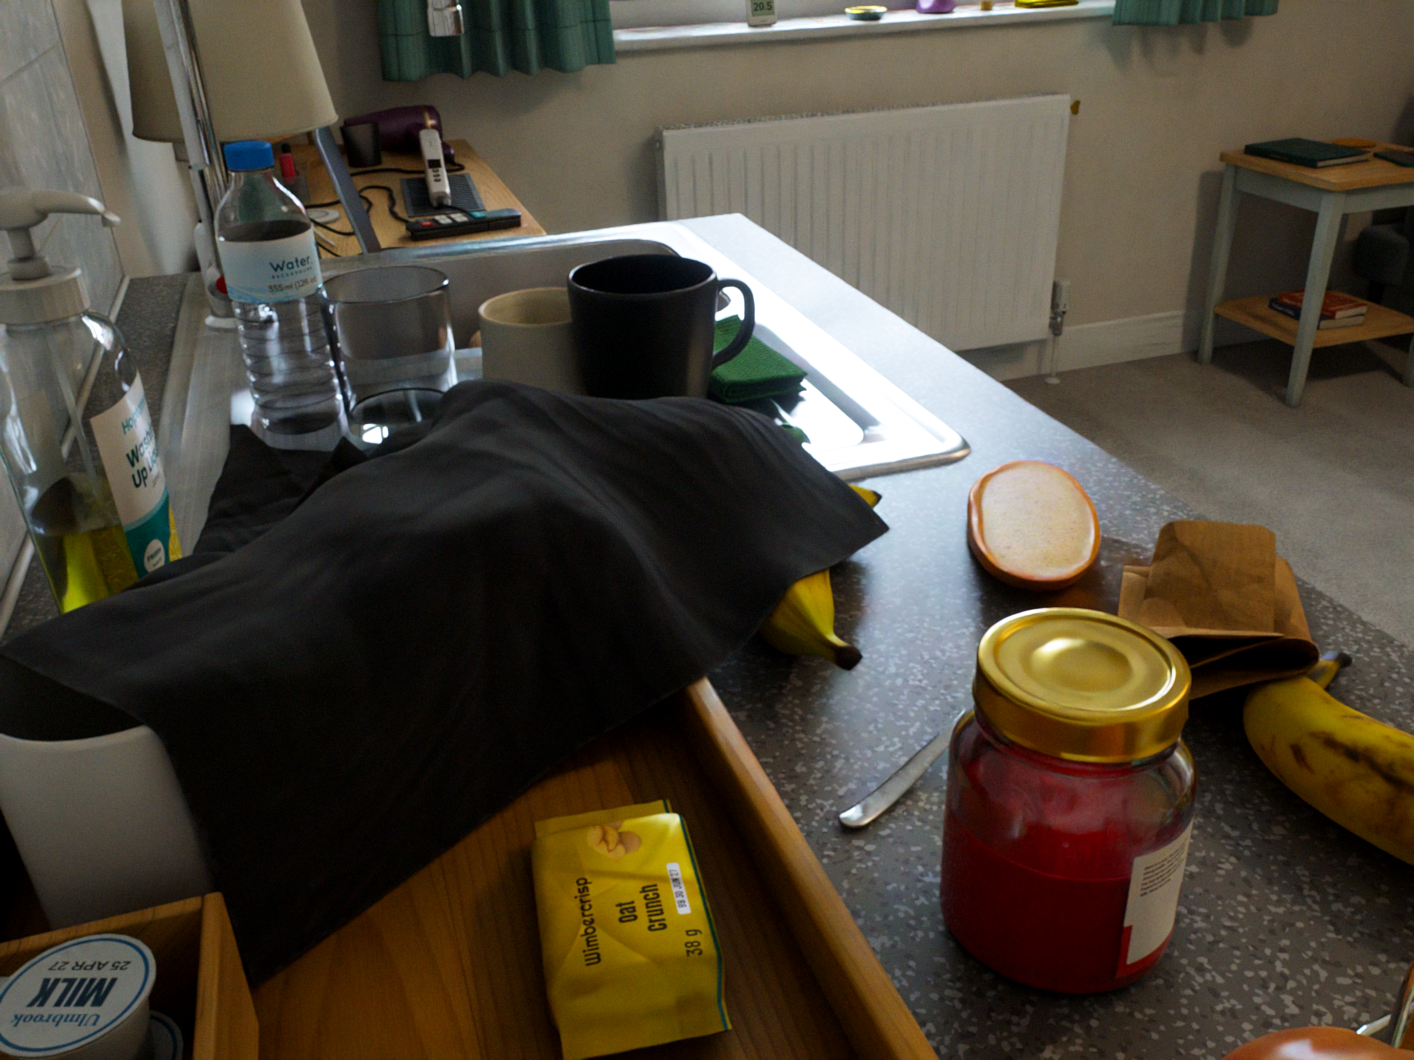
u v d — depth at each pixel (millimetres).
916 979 380
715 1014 348
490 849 424
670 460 552
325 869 383
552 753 450
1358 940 389
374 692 387
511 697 439
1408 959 382
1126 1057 353
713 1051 348
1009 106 2880
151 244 1406
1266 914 399
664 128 2688
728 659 540
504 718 437
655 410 575
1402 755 409
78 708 393
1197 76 3127
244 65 1255
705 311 718
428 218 1955
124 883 349
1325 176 2855
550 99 2662
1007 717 344
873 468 705
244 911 362
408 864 410
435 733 412
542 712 447
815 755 479
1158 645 361
